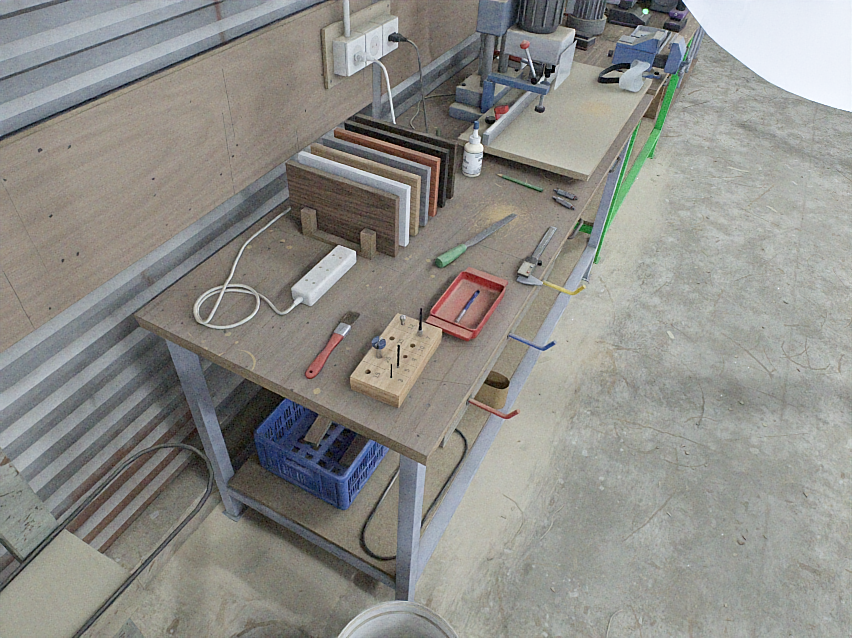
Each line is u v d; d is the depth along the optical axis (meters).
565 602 1.699
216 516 1.842
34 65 0.991
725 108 4.217
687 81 4.549
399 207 1.383
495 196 1.657
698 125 3.998
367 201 1.351
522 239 1.514
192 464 1.835
